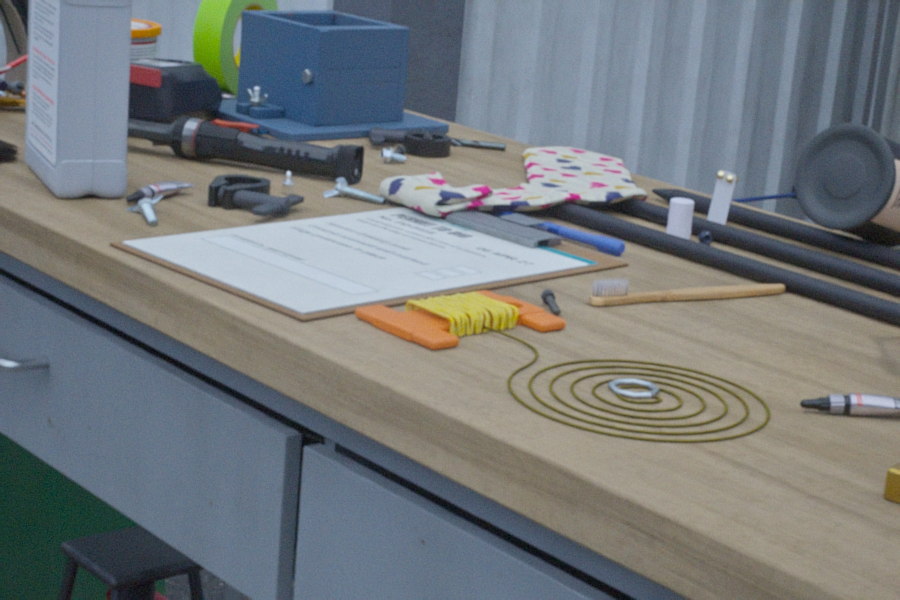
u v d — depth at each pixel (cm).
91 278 131.5
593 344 117.1
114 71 143.4
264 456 121.8
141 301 126.3
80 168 144.3
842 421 105.7
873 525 89.7
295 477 121.0
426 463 103.3
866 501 93.0
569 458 95.5
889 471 92.9
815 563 84.3
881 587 82.2
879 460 99.5
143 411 133.8
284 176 161.5
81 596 243.2
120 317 137.9
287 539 122.0
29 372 147.5
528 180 167.5
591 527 93.3
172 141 163.8
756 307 130.1
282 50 184.7
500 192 158.3
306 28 181.1
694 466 95.9
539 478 96.0
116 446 137.5
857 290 137.8
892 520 90.6
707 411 105.4
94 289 131.4
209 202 146.7
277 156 161.4
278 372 114.0
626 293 127.6
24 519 234.1
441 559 108.1
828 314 129.9
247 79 190.2
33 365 143.6
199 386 128.2
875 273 137.8
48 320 143.9
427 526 108.8
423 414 103.1
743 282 137.2
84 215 140.2
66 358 142.2
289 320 116.5
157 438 132.6
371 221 144.7
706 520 88.5
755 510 90.4
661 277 136.5
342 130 181.7
